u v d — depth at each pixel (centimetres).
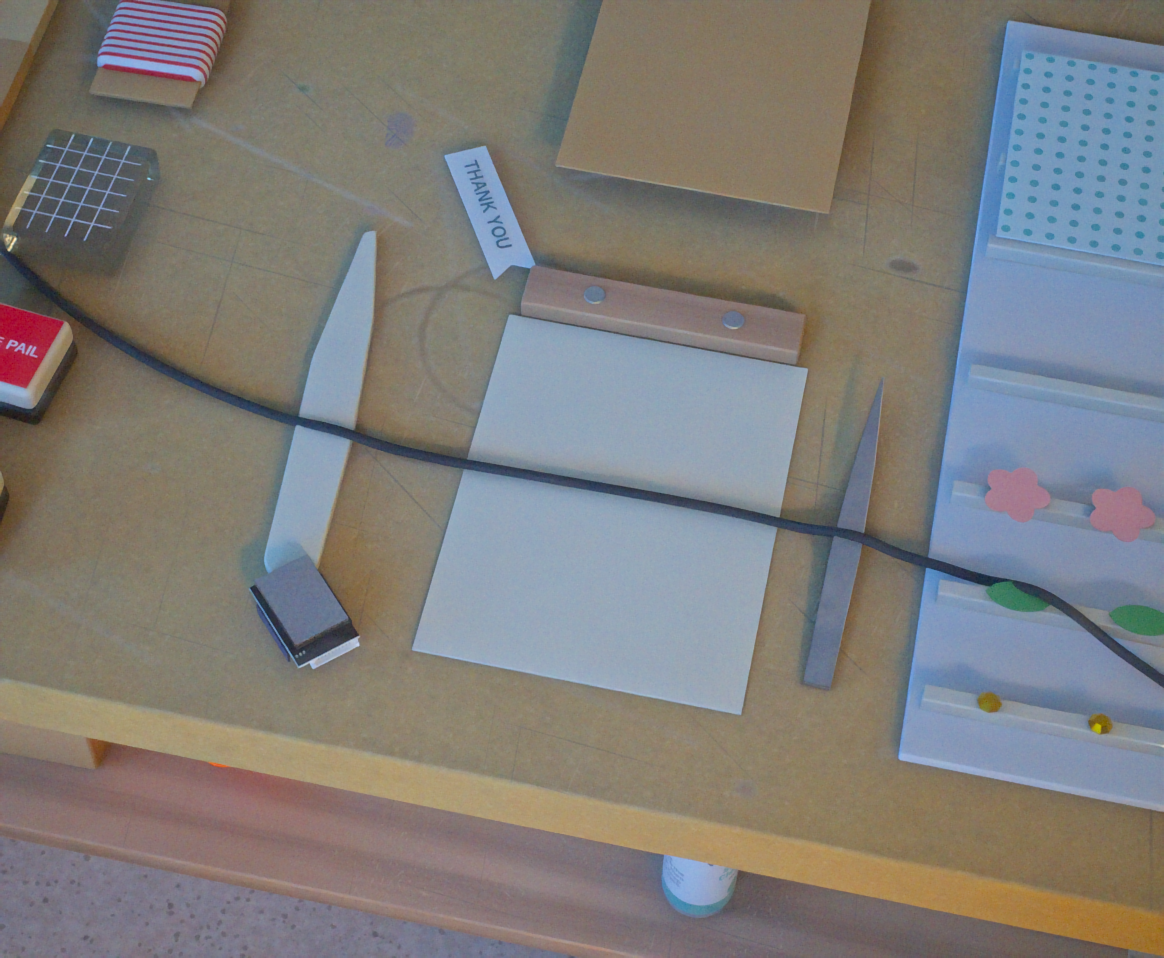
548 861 134.8
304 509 77.9
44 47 90.0
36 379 78.8
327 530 77.5
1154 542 78.1
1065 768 73.2
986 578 76.4
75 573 76.7
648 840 73.9
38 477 78.8
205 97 88.8
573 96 89.4
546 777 72.9
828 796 72.9
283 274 84.0
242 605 76.2
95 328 81.9
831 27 90.1
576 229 85.6
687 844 73.5
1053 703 74.5
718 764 73.4
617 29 89.8
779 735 74.0
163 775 137.2
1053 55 89.6
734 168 85.9
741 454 80.0
